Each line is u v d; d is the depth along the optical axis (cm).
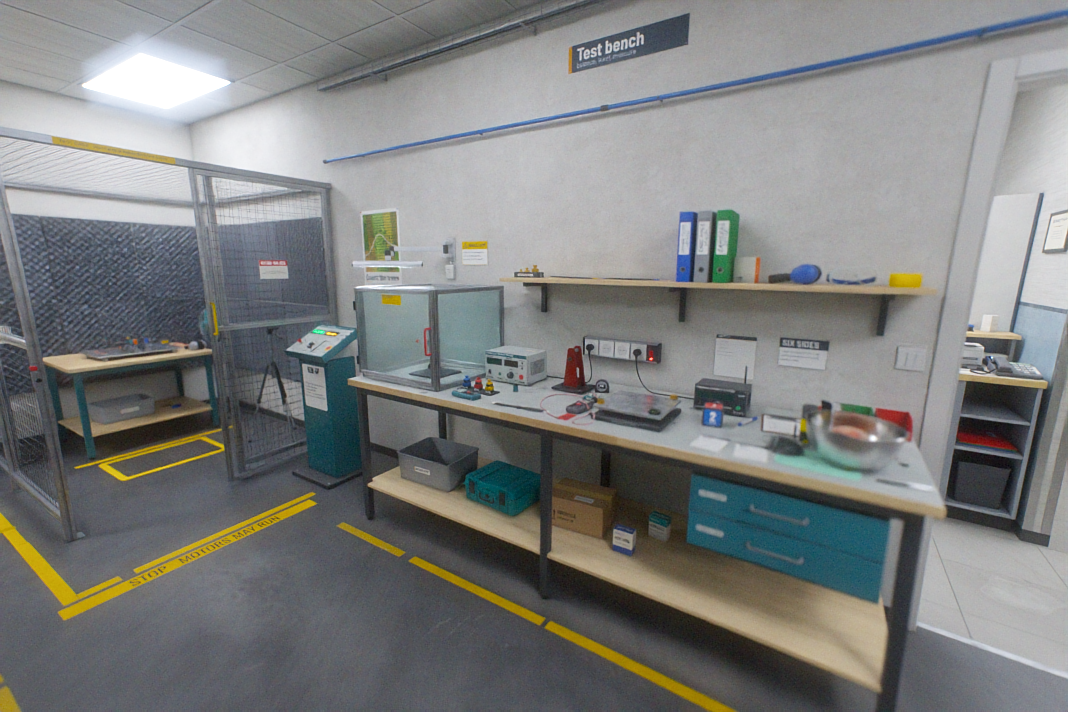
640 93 225.2
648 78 222.1
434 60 289.5
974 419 318.2
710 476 189.1
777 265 205.0
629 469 260.5
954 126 168.3
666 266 231.7
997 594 223.1
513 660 181.8
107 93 389.8
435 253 314.3
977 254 169.3
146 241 446.2
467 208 293.6
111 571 235.8
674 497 248.5
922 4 168.2
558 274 265.7
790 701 166.2
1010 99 159.6
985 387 312.6
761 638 163.0
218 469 349.7
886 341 188.2
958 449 300.3
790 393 210.2
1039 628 203.5
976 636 197.7
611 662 181.1
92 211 415.5
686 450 164.3
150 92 381.3
